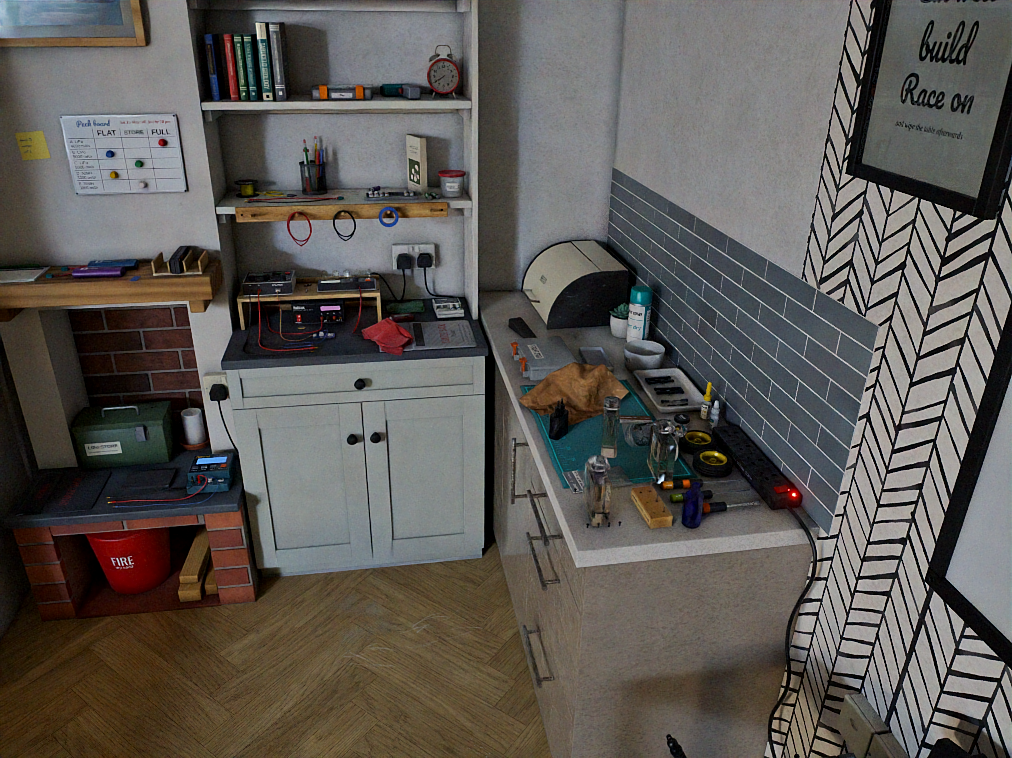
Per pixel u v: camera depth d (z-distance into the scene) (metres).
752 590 1.547
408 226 2.632
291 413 2.362
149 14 2.029
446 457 2.532
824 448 1.469
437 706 2.189
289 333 2.420
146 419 2.508
